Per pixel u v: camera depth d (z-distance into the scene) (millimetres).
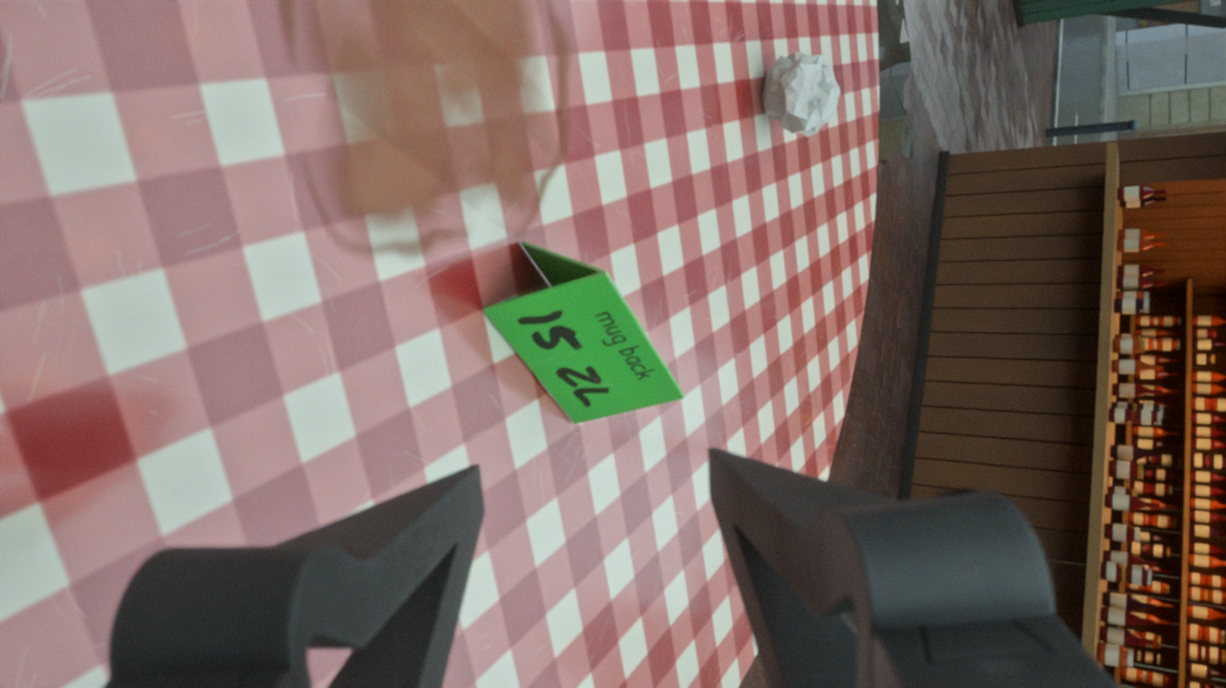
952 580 85
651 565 331
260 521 187
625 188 310
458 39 236
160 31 166
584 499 292
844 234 518
